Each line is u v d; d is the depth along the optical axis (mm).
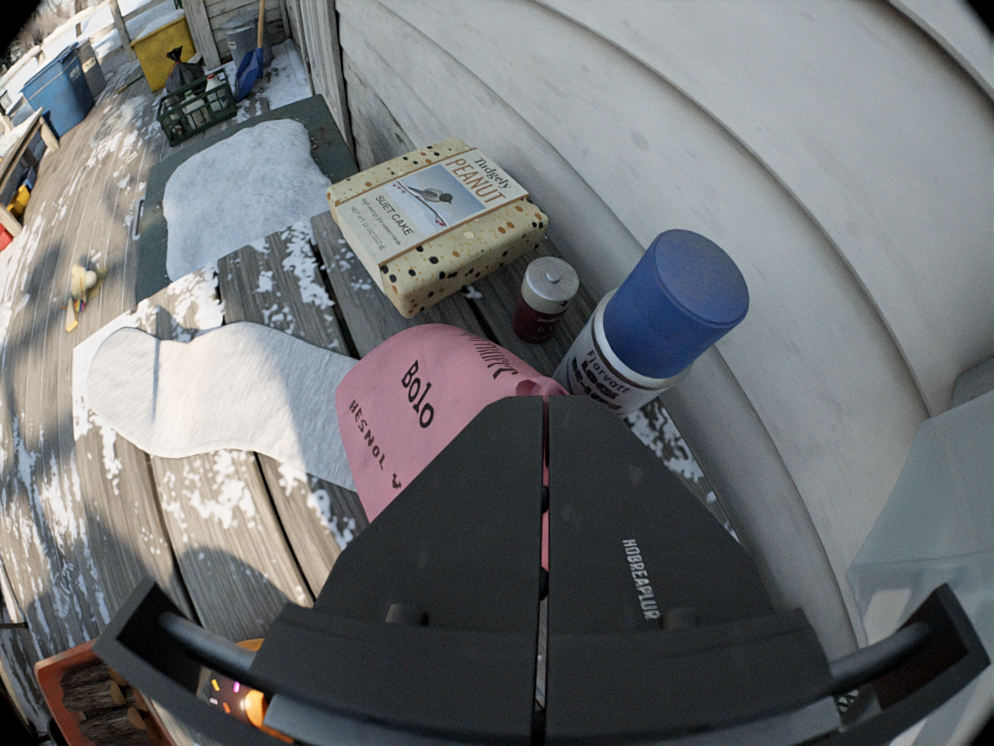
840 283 136
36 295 920
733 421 236
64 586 589
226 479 206
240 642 154
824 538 177
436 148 251
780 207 149
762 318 182
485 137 358
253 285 260
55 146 1275
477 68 301
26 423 735
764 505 229
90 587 628
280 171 517
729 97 133
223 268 262
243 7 1421
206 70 1684
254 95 1541
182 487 198
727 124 142
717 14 111
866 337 131
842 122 94
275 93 1552
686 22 126
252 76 1426
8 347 799
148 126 1408
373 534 62
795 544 209
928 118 60
